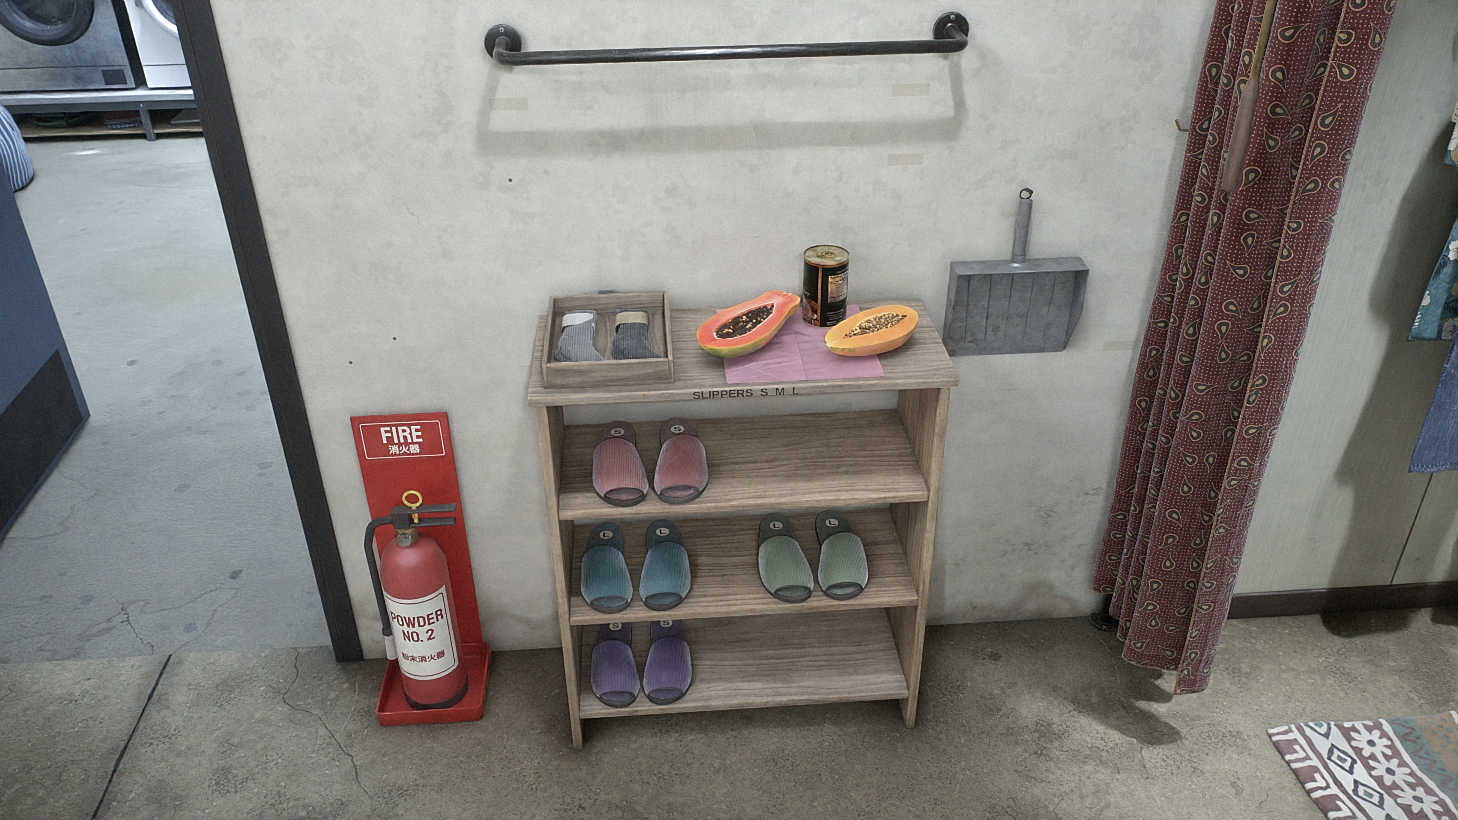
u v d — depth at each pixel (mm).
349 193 1970
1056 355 2246
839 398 2260
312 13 1814
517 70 1884
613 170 1984
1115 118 2003
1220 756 2267
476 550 2386
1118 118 2004
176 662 2513
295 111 1891
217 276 4166
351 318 2092
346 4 1811
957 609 2572
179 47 5259
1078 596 2579
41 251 4366
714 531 2334
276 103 1882
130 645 2559
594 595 2132
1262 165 1745
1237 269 1826
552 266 2068
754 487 2050
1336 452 2379
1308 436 2352
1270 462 2379
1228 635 2554
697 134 1962
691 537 2318
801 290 2131
